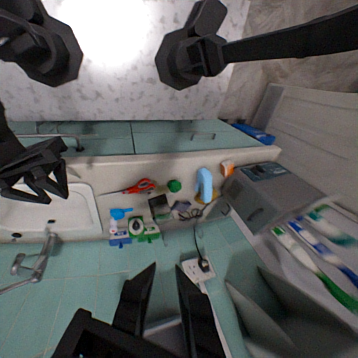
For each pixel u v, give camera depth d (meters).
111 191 0.409
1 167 0.126
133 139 0.523
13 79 0.349
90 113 0.445
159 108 0.479
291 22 0.995
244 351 0.314
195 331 0.065
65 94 0.400
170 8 0.330
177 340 0.313
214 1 0.292
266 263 0.491
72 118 0.443
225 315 0.358
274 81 1.295
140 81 0.419
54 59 0.283
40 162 0.148
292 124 1.078
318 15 0.995
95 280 0.438
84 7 0.300
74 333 0.064
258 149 0.464
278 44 0.145
